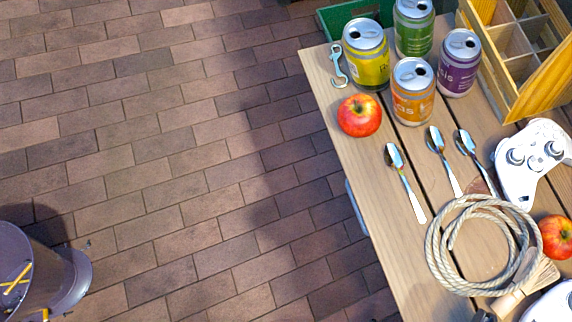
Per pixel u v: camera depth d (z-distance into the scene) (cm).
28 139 117.6
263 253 119.5
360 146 50.4
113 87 129.2
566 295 43.1
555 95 52.8
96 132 122.6
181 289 110.5
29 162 115.2
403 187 49.4
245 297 113.0
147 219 115.7
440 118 54.6
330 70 54.0
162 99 131.1
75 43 132.4
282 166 130.7
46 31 132.2
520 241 49.8
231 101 135.8
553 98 53.8
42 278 89.6
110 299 106.1
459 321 44.4
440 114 54.9
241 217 121.5
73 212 112.5
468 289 44.8
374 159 50.1
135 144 123.4
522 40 53.8
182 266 112.8
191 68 137.7
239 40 146.0
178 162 124.1
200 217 119.0
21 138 117.3
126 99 128.5
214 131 130.5
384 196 48.4
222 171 125.8
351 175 48.6
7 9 132.3
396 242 46.5
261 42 147.6
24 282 100.6
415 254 46.4
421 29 48.4
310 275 118.9
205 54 140.9
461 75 48.7
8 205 109.9
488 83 54.3
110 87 129.0
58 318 102.1
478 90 57.9
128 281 108.6
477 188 51.4
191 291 110.8
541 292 49.1
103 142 121.8
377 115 47.7
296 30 153.0
